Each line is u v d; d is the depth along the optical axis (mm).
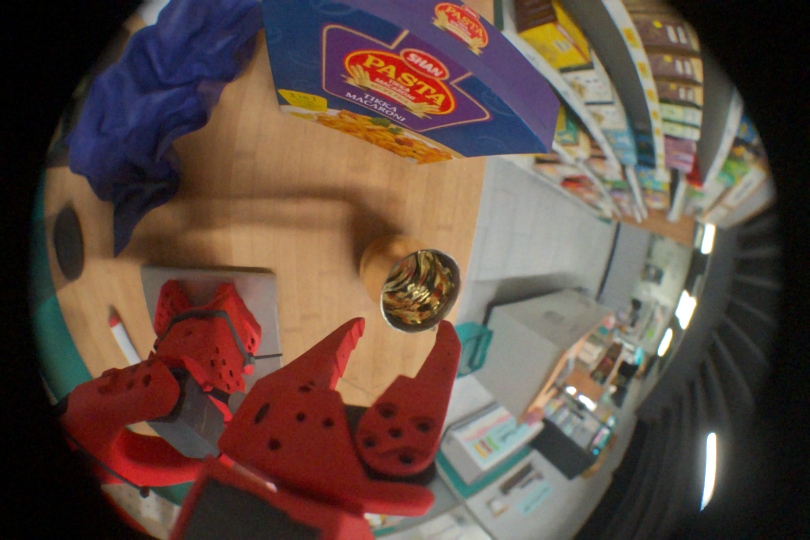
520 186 1481
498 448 2028
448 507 2302
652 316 3817
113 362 74
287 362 194
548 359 1194
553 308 1758
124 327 87
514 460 2293
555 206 1800
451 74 52
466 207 224
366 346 231
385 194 182
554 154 1107
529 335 1353
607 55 251
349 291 199
